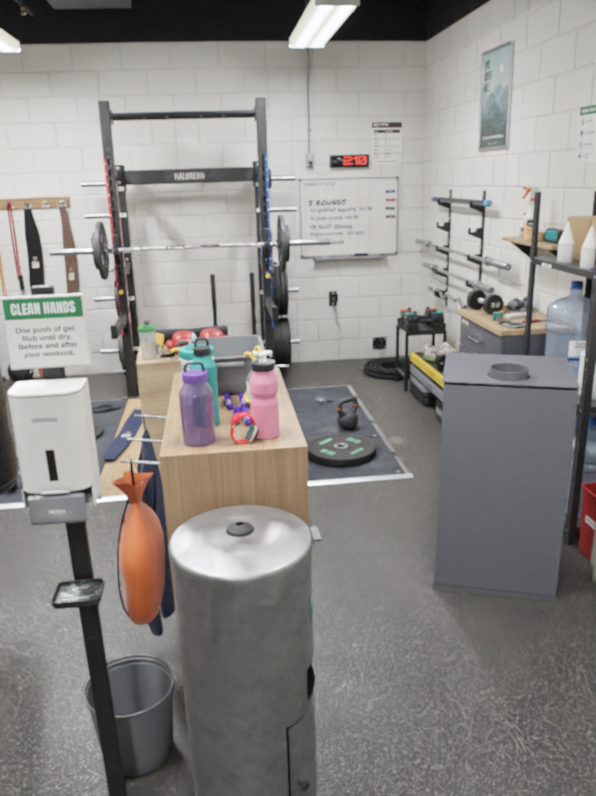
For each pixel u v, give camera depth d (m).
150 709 1.931
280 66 5.747
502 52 4.338
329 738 2.135
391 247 6.327
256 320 6.397
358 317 6.516
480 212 4.928
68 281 6.013
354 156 6.006
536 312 4.071
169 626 2.705
